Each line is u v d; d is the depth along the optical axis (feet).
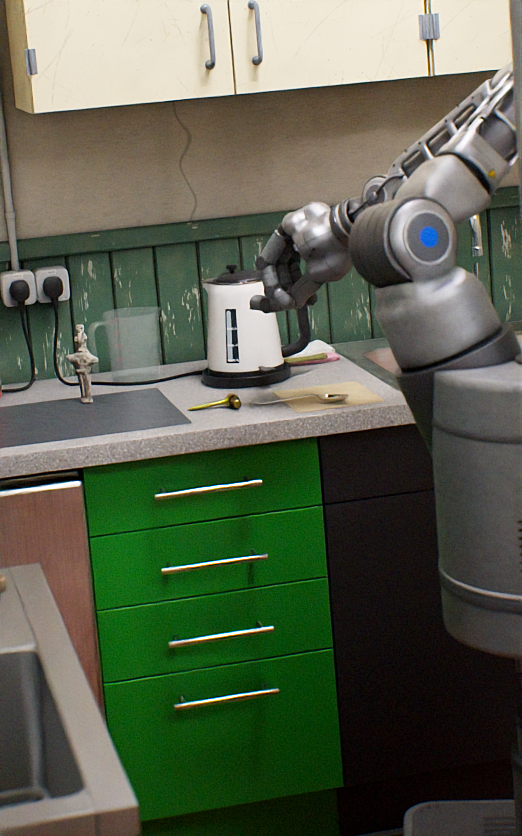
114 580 10.837
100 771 6.282
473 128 8.827
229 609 11.013
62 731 6.797
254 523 10.971
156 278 12.615
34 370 12.247
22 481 10.718
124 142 12.421
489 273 13.114
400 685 11.316
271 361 11.781
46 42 11.172
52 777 7.361
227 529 10.940
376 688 11.285
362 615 11.199
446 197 8.613
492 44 11.769
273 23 11.450
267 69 11.483
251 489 10.937
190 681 11.025
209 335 11.886
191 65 11.379
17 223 12.345
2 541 10.527
